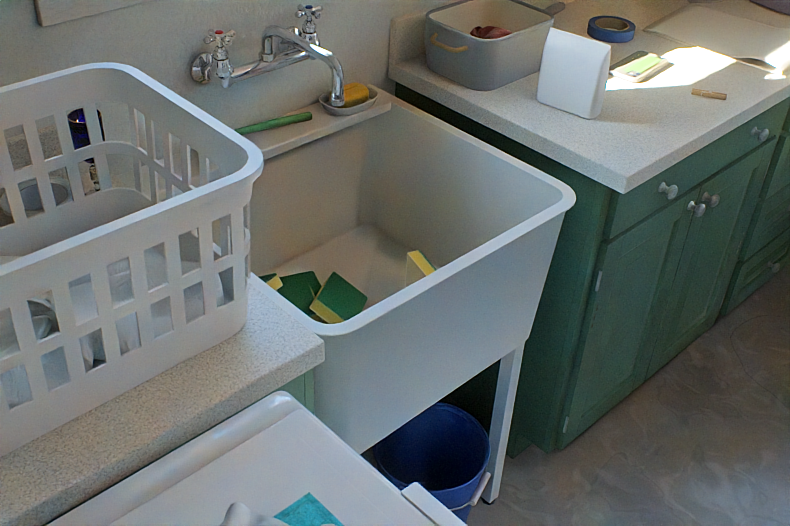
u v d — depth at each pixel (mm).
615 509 2119
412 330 1418
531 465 2218
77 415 1066
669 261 2036
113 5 1418
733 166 2041
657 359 2307
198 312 1153
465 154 1760
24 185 1396
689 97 1870
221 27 1601
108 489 985
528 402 2095
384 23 1889
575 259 1800
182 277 1070
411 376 1498
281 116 1792
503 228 1752
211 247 1078
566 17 2216
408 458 2106
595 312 1869
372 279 1894
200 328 1142
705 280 2286
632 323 2058
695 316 2367
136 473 1004
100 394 1075
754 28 2172
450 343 1537
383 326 1348
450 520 946
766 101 1898
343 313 1674
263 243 1859
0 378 1023
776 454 2282
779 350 2612
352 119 1809
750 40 2118
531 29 1838
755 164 2139
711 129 1759
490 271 1502
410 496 969
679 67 1995
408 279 1855
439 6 1963
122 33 1469
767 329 2688
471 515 2087
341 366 1329
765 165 2193
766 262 2603
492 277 1519
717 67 2004
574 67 1729
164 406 1092
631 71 1940
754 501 2156
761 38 2123
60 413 1044
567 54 1728
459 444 2057
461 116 1884
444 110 1916
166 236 1016
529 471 2202
